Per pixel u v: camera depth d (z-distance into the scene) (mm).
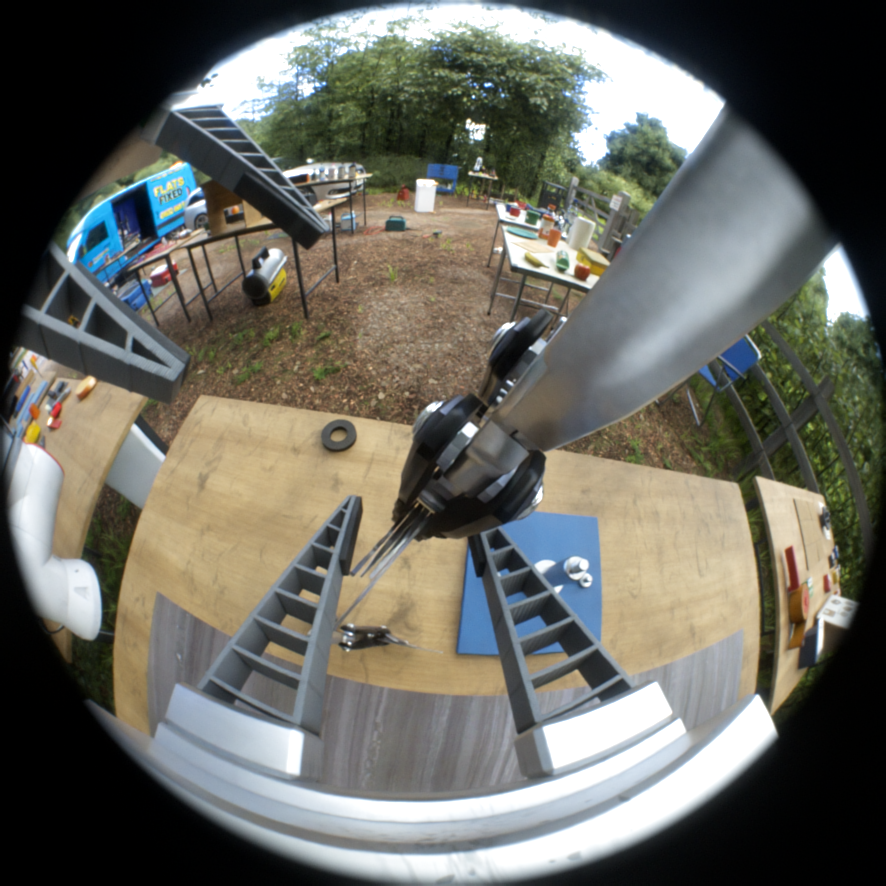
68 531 175
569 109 2878
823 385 567
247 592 257
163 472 311
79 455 265
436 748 186
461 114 3752
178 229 4051
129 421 348
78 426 297
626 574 322
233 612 239
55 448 236
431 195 3749
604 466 419
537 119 3463
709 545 351
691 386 2007
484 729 205
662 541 353
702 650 242
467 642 257
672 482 419
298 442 379
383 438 400
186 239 1219
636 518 372
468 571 303
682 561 334
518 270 1006
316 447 379
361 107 3750
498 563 80
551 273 1009
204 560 263
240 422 384
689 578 317
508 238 1243
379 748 179
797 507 425
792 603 235
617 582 315
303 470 357
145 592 206
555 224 1642
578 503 378
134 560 223
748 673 185
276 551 293
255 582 267
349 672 231
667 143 4814
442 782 156
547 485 389
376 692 222
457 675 244
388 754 175
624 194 2799
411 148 5628
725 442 1592
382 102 3742
